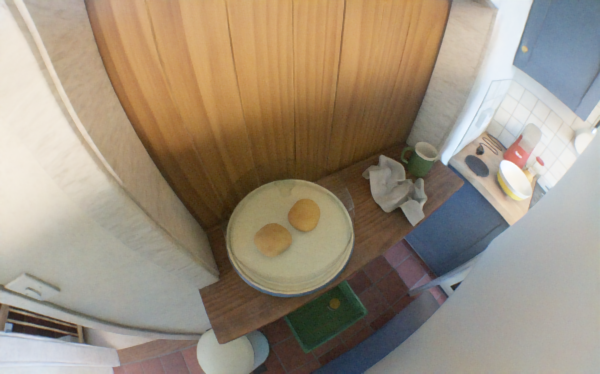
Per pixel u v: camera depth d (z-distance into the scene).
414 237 1.344
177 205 0.342
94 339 0.792
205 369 0.590
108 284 0.242
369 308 1.208
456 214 0.965
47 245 0.125
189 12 0.182
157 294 0.350
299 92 0.369
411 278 1.328
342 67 0.373
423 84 0.555
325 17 0.278
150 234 0.215
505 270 0.317
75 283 0.188
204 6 0.186
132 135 0.224
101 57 0.148
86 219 0.157
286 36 0.276
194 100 0.275
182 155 0.328
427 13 0.350
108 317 0.305
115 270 0.234
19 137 0.055
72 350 0.434
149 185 0.240
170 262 0.276
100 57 0.140
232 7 0.206
